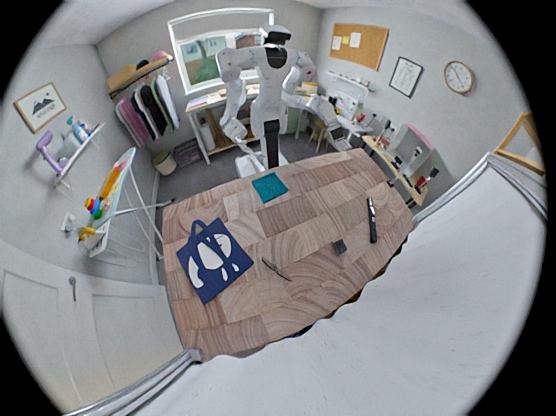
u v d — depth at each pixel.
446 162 0.409
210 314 0.374
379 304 0.249
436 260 0.160
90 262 0.331
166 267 0.451
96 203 0.417
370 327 0.178
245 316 0.378
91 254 0.328
